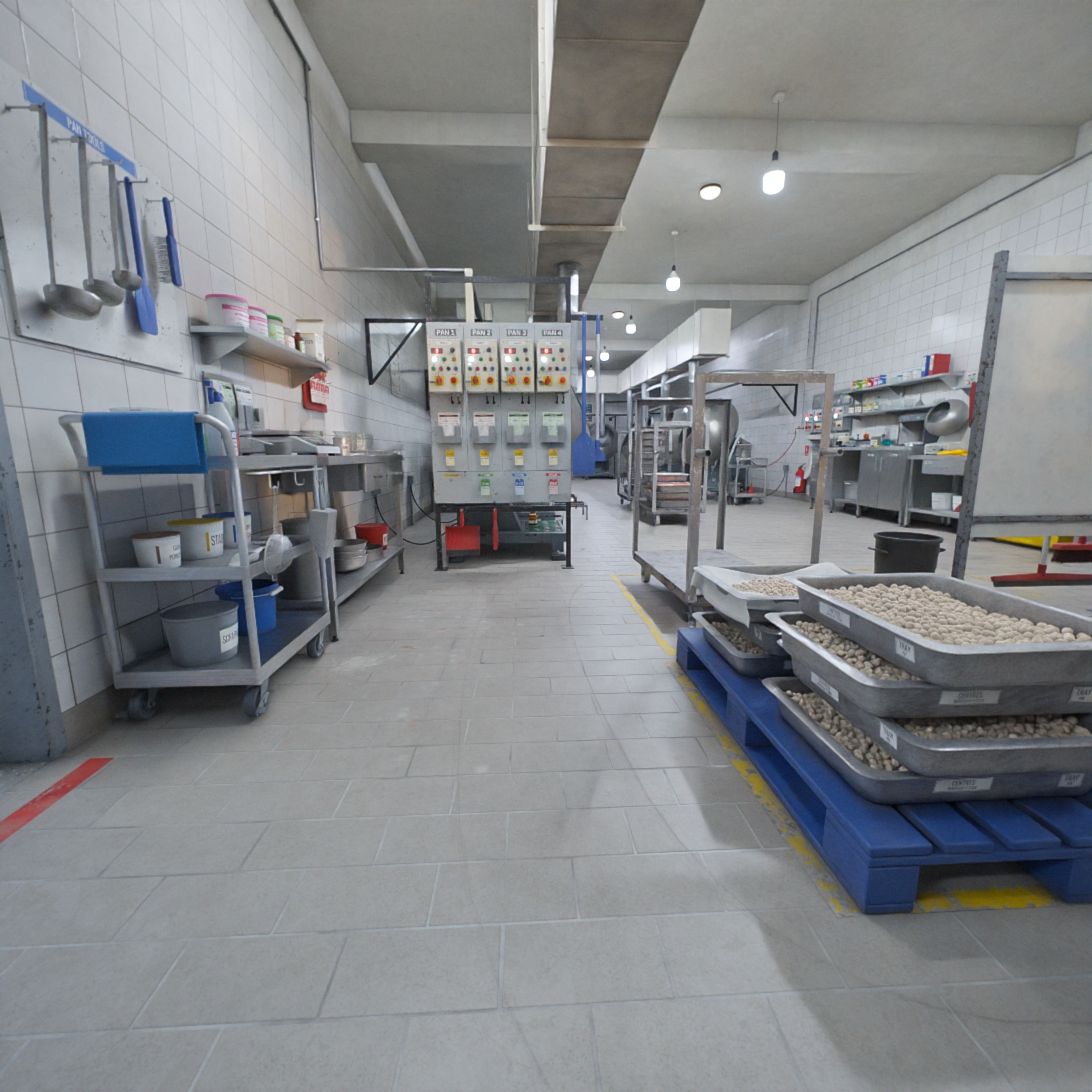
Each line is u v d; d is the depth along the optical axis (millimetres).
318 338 2965
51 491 1490
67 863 1106
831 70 3791
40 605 1447
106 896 1023
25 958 897
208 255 2263
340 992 837
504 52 3597
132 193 1746
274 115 2896
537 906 993
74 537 1564
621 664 2121
